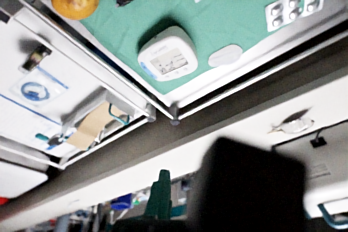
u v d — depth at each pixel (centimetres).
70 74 55.5
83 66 53.6
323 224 311.6
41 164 100.7
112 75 56.5
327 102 45.4
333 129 61.9
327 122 51.7
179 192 107.1
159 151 63.1
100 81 51.8
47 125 72.3
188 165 68.5
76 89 60.0
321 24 40.9
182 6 36.9
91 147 71.0
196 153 61.9
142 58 41.3
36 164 98.6
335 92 42.8
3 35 45.6
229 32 41.4
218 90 64.6
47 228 202.2
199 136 55.8
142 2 36.0
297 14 38.4
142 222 12.1
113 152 85.7
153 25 39.5
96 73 55.7
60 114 68.7
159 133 72.5
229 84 62.8
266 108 47.1
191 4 36.7
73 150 88.1
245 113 50.1
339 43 46.9
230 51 44.6
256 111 48.4
